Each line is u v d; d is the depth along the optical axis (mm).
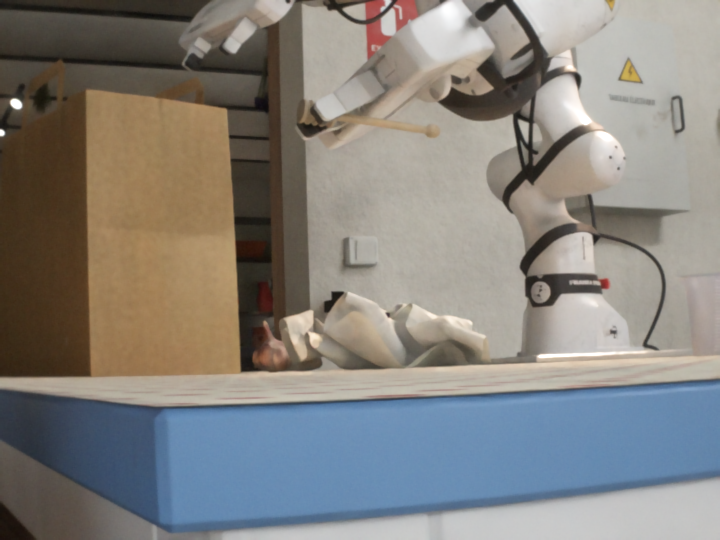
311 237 2450
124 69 6675
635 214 2829
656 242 2874
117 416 168
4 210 1237
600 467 174
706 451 184
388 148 2559
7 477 407
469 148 2654
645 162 2742
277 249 2874
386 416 159
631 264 2828
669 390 182
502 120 2706
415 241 2561
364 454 157
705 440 184
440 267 2581
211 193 1141
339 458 155
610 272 2795
